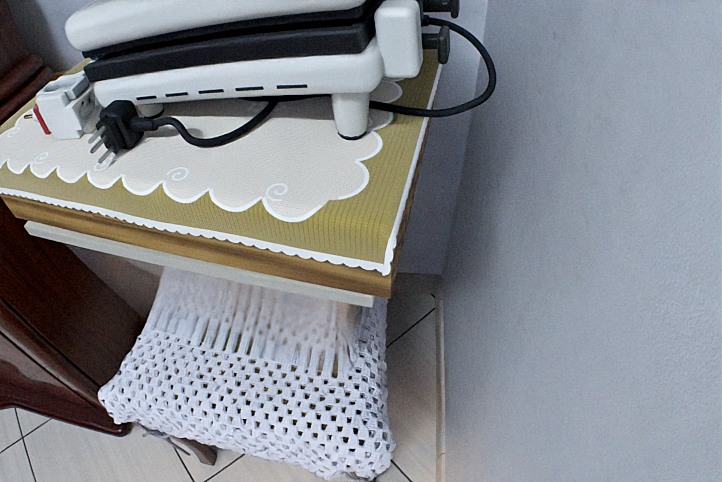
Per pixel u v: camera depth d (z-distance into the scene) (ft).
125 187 0.931
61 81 1.026
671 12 0.567
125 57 0.910
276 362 1.995
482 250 2.196
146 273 1.674
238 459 3.110
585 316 0.940
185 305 1.817
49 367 2.450
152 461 3.057
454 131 2.749
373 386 1.943
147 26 0.813
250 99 1.126
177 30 0.829
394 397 3.455
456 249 3.109
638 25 0.681
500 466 1.497
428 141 2.833
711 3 0.460
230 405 1.850
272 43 0.801
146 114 1.085
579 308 0.978
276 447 1.822
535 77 1.350
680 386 0.551
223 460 3.096
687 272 0.565
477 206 2.380
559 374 1.062
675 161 0.601
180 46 0.865
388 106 1.063
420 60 0.844
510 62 1.668
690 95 0.547
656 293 0.651
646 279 0.687
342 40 0.763
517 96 1.580
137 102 0.998
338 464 1.758
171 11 0.773
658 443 0.581
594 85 0.904
